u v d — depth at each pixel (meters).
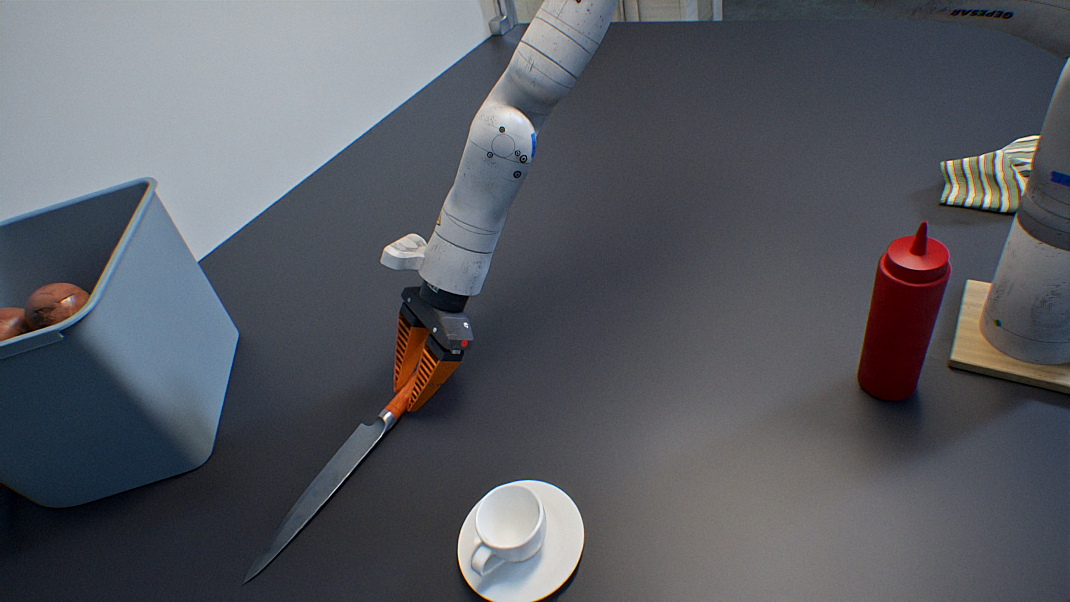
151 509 0.752
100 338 0.634
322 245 1.103
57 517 0.776
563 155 1.146
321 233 1.134
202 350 0.833
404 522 0.662
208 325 0.868
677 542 0.583
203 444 0.780
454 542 0.633
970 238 0.778
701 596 0.544
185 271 0.837
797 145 1.005
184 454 0.760
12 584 0.716
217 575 0.665
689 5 2.228
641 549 0.585
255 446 0.789
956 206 0.824
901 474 0.583
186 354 0.788
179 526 0.724
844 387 0.663
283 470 0.750
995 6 0.506
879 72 1.113
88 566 0.711
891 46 1.171
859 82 1.103
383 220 1.119
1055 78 0.983
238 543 0.689
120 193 0.818
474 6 1.619
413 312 0.760
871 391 0.644
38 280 0.862
